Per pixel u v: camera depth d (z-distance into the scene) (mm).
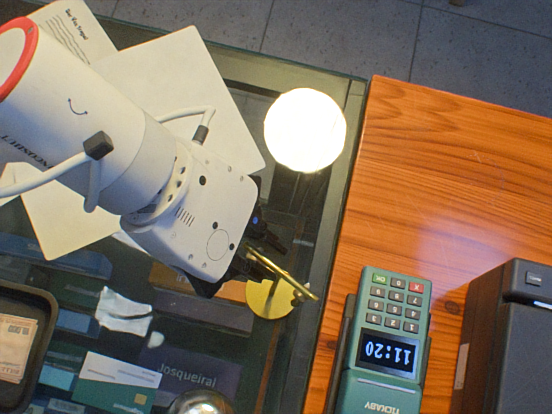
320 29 1949
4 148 425
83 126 420
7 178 760
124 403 695
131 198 470
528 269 634
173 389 1174
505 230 789
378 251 769
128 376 704
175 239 514
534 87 1947
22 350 699
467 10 2011
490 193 802
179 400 674
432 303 755
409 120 824
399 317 706
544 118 840
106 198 466
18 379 691
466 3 2019
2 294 718
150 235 503
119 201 470
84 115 418
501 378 597
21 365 694
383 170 801
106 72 809
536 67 1969
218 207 543
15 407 679
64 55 413
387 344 691
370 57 1933
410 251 772
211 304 1226
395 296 713
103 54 818
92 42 822
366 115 821
